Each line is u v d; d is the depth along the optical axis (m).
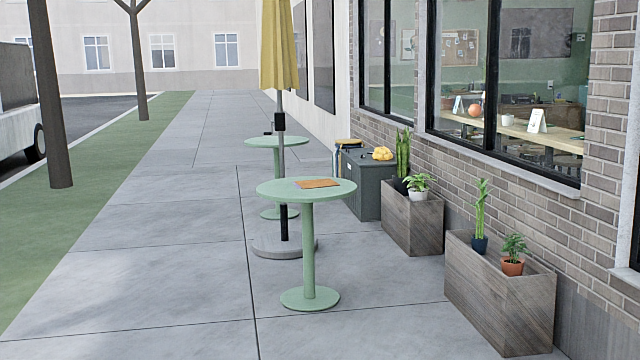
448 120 7.847
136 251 4.595
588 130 2.609
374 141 6.431
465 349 2.964
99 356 2.983
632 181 2.411
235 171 7.697
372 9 7.392
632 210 2.440
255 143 5.202
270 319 3.354
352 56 7.282
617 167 2.429
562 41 7.797
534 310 2.838
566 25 7.760
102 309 3.543
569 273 2.822
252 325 3.285
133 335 3.201
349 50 7.435
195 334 3.195
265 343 3.076
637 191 2.412
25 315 3.486
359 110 6.998
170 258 4.416
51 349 3.067
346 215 5.473
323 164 8.036
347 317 3.356
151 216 5.603
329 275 3.999
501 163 3.516
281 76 4.146
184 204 6.031
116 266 4.273
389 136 5.823
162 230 5.139
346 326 3.245
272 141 5.298
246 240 4.803
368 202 5.203
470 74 7.772
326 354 2.948
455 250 3.404
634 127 2.361
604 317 2.572
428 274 3.974
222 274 4.066
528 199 3.171
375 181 5.172
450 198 4.298
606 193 2.509
